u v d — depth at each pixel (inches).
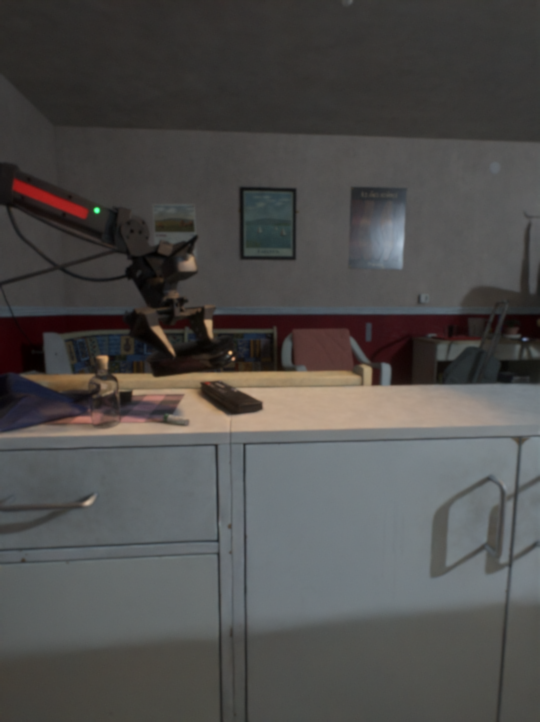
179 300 27.44
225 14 67.63
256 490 22.60
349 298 121.00
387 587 24.02
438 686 25.16
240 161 113.66
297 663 24.17
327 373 36.45
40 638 22.68
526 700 25.82
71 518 21.96
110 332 109.00
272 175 114.82
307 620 23.87
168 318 27.23
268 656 23.96
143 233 26.89
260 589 23.38
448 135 114.87
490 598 24.67
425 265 121.59
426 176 118.30
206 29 71.26
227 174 113.82
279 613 23.67
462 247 121.80
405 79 86.81
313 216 117.16
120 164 111.26
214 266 116.70
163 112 101.36
